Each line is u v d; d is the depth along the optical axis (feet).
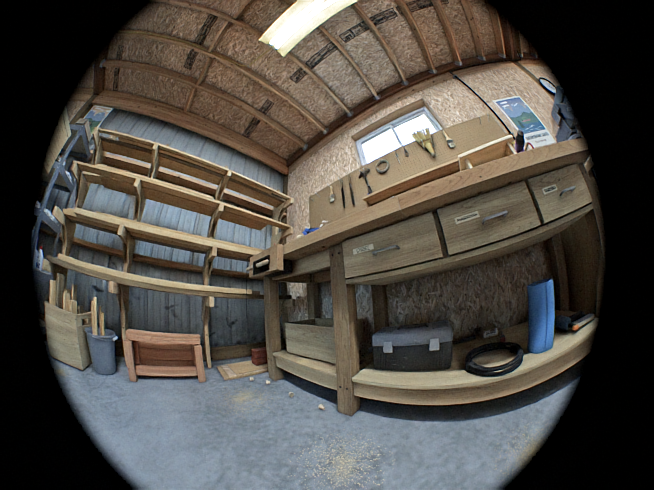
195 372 2.563
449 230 1.458
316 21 1.760
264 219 5.079
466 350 1.701
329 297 5.066
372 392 1.819
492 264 2.124
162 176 3.552
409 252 1.778
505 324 1.641
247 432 1.360
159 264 3.301
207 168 3.934
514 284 1.647
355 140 5.716
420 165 3.437
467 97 2.243
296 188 7.331
